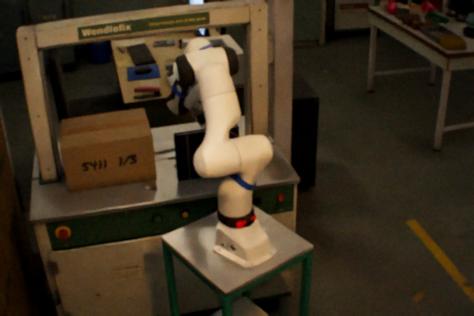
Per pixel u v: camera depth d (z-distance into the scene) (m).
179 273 2.370
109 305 2.359
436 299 2.697
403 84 5.104
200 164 1.751
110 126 2.297
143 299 2.389
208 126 1.794
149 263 2.307
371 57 4.778
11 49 5.270
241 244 1.858
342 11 6.202
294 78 3.532
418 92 4.942
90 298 2.317
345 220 3.323
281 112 3.024
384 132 4.281
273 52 2.863
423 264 2.940
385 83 5.125
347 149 4.064
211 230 2.041
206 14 2.159
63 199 2.200
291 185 2.321
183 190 2.243
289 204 2.363
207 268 1.860
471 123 4.004
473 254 2.981
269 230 2.032
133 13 2.133
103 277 2.282
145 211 2.201
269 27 2.864
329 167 3.854
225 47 1.900
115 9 5.827
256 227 1.895
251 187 1.838
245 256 1.862
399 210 3.388
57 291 2.274
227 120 1.771
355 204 3.463
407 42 4.114
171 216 2.242
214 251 1.929
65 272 2.224
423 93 4.923
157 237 2.256
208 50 1.886
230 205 1.847
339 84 5.111
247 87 2.371
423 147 4.064
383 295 2.753
